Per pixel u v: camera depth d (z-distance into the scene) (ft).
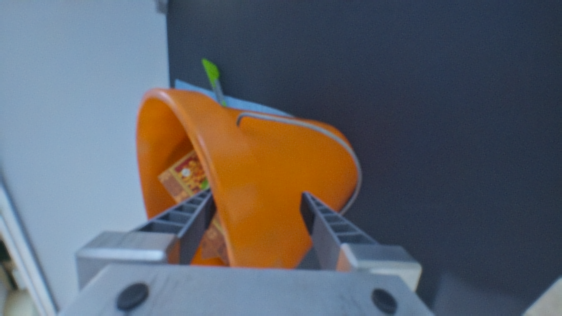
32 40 2.030
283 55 1.312
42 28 2.047
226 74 1.843
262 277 0.171
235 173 0.370
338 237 0.289
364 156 1.024
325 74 1.112
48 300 2.862
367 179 1.031
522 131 0.642
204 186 0.692
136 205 3.387
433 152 0.815
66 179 2.611
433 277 0.885
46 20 2.047
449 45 0.733
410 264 0.225
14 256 2.434
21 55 2.016
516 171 0.664
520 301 0.704
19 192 2.352
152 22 2.656
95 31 2.317
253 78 1.571
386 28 0.867
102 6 2.286
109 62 2.497
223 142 0.391
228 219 0.331
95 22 2.292
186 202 0.341
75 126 2.487
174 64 2.753
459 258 0.808
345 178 0.864
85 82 2.409
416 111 0.835
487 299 0.766
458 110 0.742
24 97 2.125
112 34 2.426
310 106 1.219
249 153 0.415
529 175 0.645
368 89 0.960
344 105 1.060
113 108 2.690
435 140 0.804
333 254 0.275
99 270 0.190
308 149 0.682
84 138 2.590
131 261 0.191
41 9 2.002
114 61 2.527
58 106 2.323
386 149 0.943
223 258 0.591
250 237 0.352
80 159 2.638
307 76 1.201
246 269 0.177
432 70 0.778
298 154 0.617
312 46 1.145
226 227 0.332
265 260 0.373
